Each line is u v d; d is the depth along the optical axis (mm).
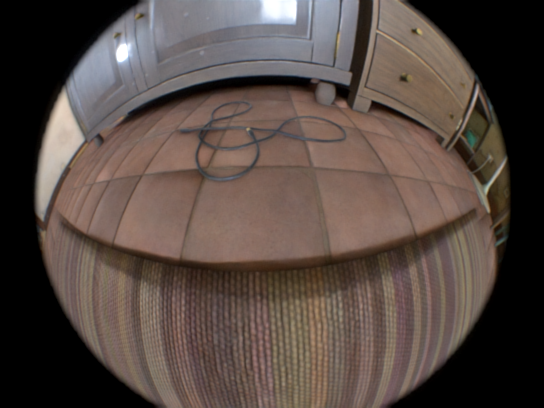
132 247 131
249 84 557
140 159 240
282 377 60
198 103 419
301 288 116
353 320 92
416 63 148
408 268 114
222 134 270
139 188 190
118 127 489
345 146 251
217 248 143
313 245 146
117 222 149
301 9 123
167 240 143
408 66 178
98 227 136
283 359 74
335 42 197
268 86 518
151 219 157
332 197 182
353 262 127
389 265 120
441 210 166
